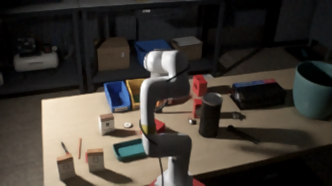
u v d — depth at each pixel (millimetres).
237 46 4517
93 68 3487
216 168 1527
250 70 3976
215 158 1582
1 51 3484
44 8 2788
